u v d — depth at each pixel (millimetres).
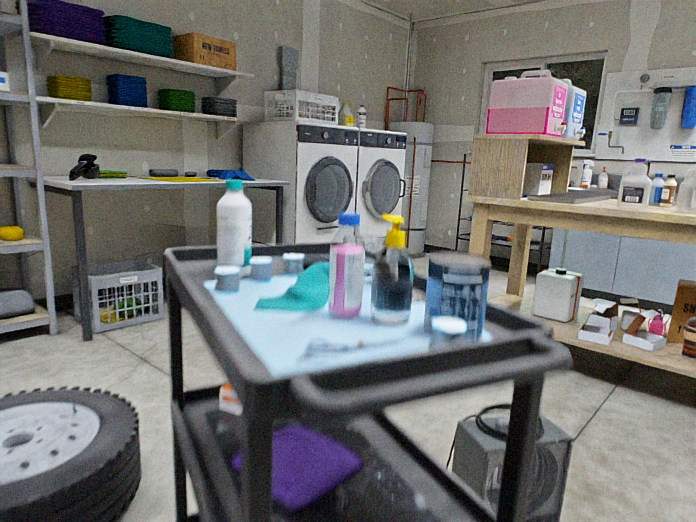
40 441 1457
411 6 4939
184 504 1195
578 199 2394
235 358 528
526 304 3050
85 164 2838
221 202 949
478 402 2238
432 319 693
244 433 516
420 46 5487
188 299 798
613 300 3989
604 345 2404
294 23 4270
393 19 5256
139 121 3411
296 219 3707
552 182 3088
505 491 744
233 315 755
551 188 3097
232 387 545
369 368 536
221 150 3947
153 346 2708
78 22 2780
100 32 2881
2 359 2463
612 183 4380
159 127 3526
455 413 2131
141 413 2020
